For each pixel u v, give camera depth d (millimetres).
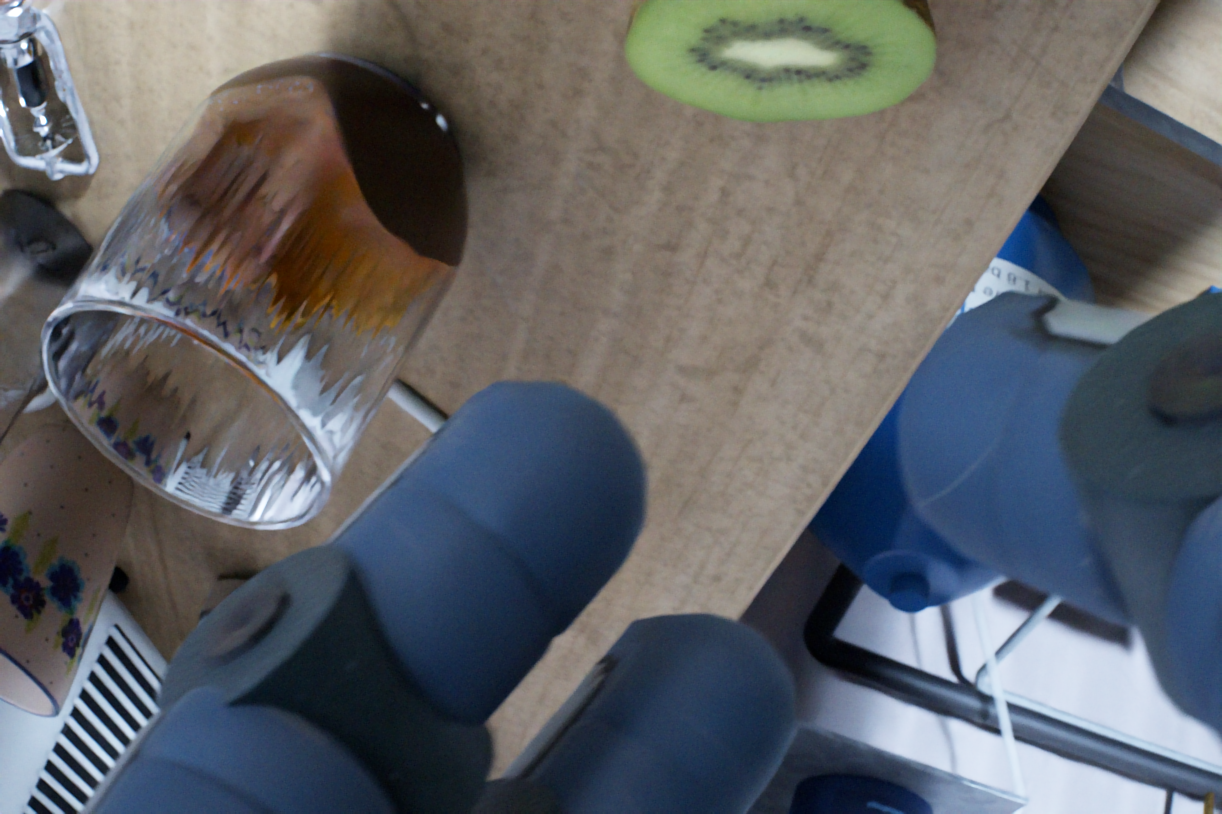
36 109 338
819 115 252
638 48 233
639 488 73
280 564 69
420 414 416
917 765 795
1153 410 51
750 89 245
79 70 327
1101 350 59
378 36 303
